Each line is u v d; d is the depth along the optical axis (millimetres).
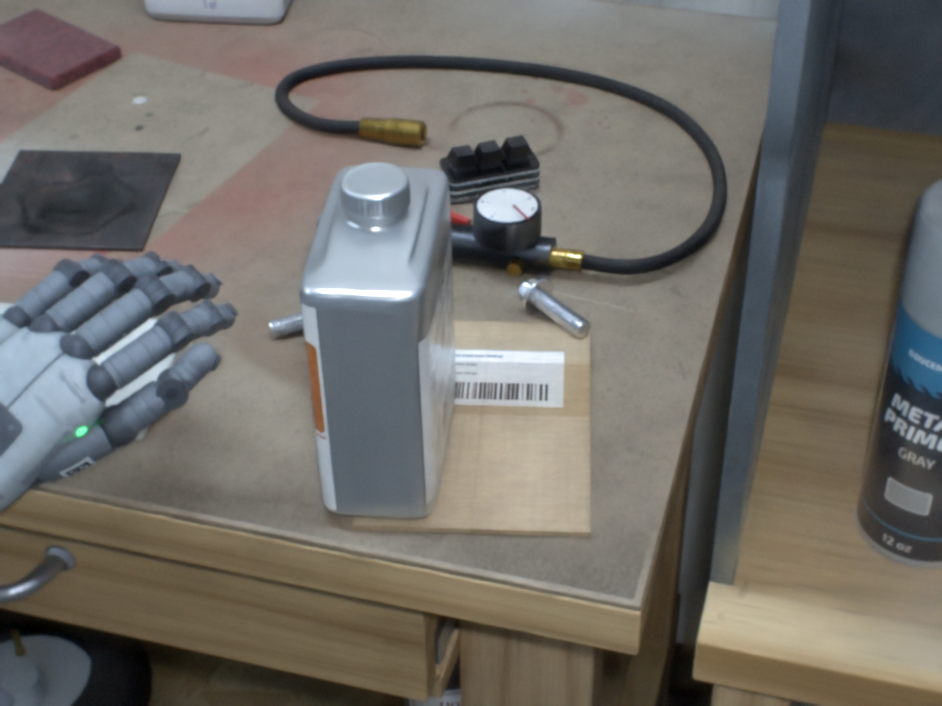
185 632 951
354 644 911
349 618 897
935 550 769
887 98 1099
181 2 1251
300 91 1172
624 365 908
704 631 747
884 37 1071
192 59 1215
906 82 1087
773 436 857
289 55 1218
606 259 962
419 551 792
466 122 1132
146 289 768
